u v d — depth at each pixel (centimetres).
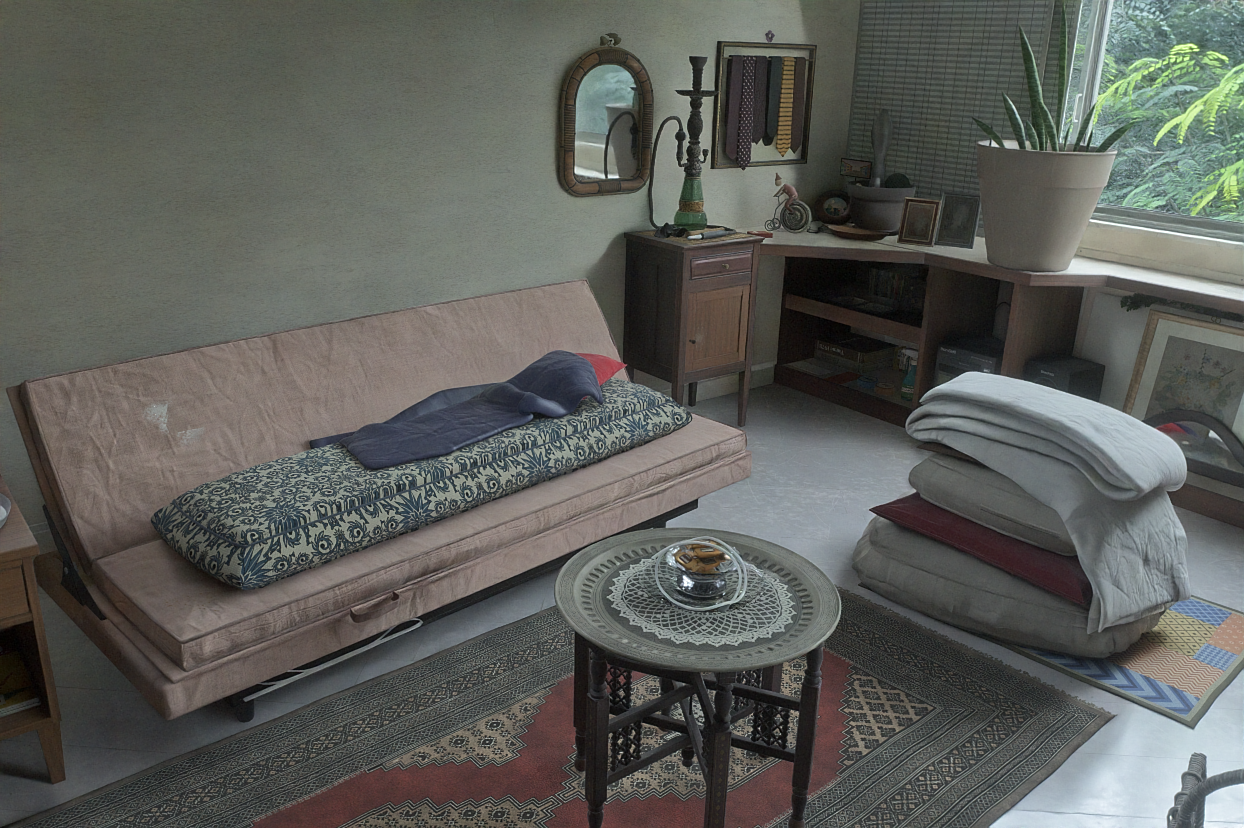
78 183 289.2
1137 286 372.7
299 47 316.6
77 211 291.0
